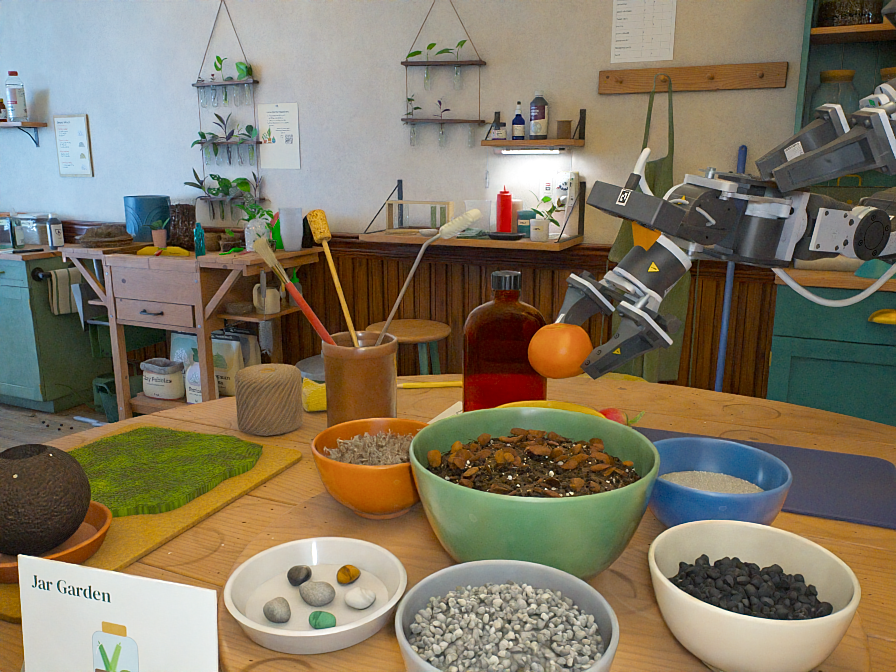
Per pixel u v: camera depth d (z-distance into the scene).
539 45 2.804
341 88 3.187
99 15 3.658
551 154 2.869
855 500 0.749
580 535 0.474
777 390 2.295
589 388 1.129
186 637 0.329
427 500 0.512
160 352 3.931
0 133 4.120
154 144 3.679
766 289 2.637
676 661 0.462
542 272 2.966
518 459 0.537
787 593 0.453
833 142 0.562
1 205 4.237
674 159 2.687
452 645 0.389
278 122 3.353
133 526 0.693
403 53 3.037
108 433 0.928
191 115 3.548
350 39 3.123
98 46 3.701
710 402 1.063
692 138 2.648
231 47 3.377
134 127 3.710
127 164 3.779
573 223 2.888
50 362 3.728
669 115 2.603
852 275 2.220
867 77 2.352
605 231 2.843
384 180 3.191
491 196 3.005
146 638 0.336
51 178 4.026
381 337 0.859
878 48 2.329
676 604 0.429
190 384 3.268
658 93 2.665
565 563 0.484
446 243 2.779
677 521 0.576
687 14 2.574
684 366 2.809
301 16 3.197
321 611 0.488
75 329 3.840
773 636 0.400
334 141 3.254
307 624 0.491
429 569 0.566
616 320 2.813
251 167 3.465
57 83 3.866
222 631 0.493
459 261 3.102
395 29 3.031
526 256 2.974
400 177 3.157
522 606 0.413
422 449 0.572
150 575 0.623
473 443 0.584
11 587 0.594
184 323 3.087
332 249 3.342
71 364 3.839
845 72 2.241
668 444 0.655
